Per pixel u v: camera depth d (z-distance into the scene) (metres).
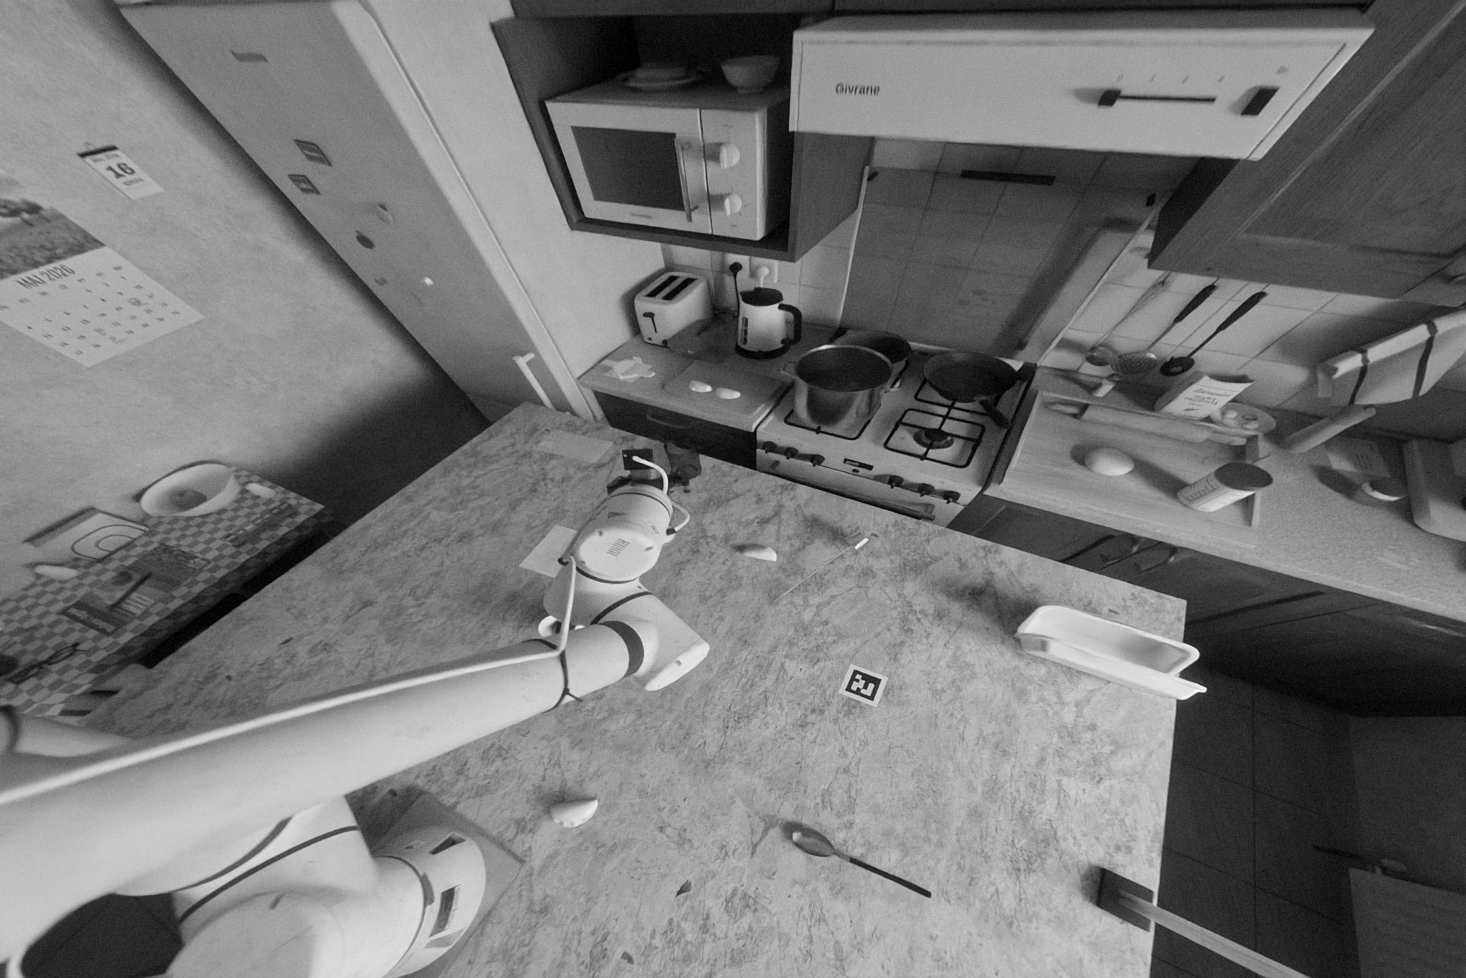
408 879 0.612
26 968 1.294
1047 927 0.654
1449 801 1.167
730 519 1.126
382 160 0.913
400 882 0.599
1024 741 0.799
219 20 0.782
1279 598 1.112
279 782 0.273
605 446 1.304
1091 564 1.288
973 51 0.580
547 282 1.223
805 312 1.563
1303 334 1.056
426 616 1.005
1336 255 0.707
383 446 1.932
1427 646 1.044
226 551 1.307
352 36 0.714
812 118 0.710
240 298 1.357
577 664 0.464
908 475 1.219
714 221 1.020
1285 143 0.630
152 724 0.892
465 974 0.654
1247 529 1.002
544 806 0.775
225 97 0.935
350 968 0.496
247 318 1.390
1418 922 1.038
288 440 1.632
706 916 0.679
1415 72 0.547
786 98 0.855
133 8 0.838
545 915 0.689
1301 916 1.229
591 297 1.379
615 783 0.791
